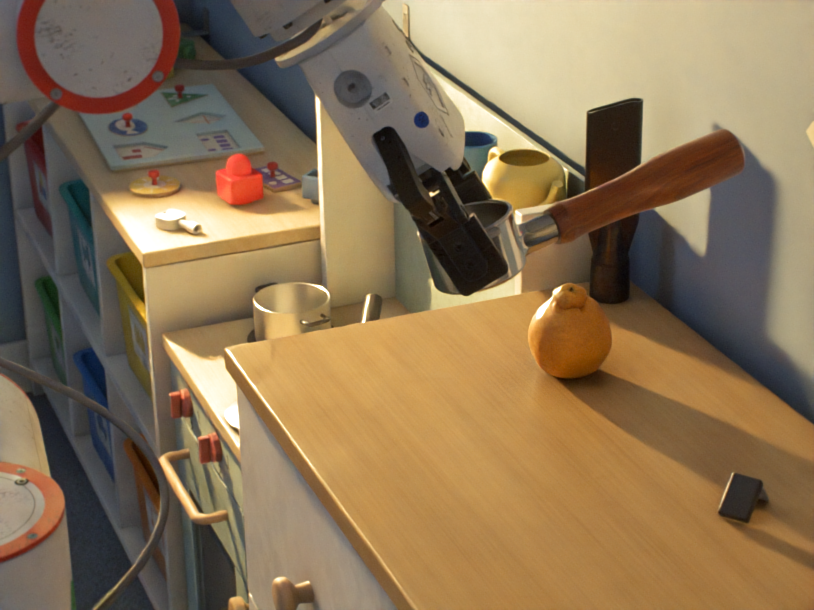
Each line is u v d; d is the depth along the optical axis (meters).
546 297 1.789
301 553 1.594
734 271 1.669
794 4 1.511
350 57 1.059
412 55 1.113
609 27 1.814
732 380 1.627
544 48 1.957
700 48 1.660
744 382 1.624
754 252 1.632
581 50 1.878
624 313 1.754
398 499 1.455
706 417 1.567
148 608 2.746
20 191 3.210
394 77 1.063
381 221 2.388
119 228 2.423
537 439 1.538
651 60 1.747
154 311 2.353
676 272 1.769
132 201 2.476
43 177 3.030
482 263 1.100
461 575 1.358
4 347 3.324
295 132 2.709
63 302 2.976
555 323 1.605
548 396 1.606
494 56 2.080
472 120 2.101
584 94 1.888
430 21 2.237
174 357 2.304
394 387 1.626
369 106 1.066
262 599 1.746
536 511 1.436
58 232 2.930
